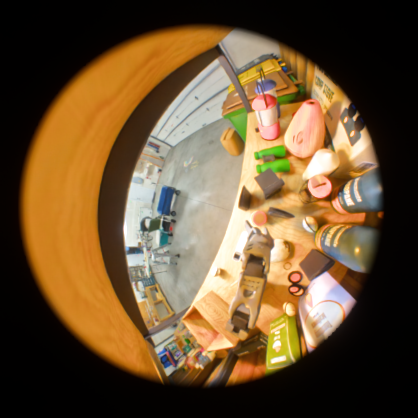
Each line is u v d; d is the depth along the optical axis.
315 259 0.092
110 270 0.079
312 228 0.126
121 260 0.096
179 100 1.402
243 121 0.563
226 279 0.334
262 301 0.181
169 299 2.554
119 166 0.078
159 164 4.881
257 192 0.320
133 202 4.435
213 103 1.414
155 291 3.262
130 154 0.083
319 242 0.097
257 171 0.297
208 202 1.841
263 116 0.175
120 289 0.088
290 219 0.209
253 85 0.263
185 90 1.065
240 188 0.381
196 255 1.837
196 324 0.266
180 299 1.995
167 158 4.790
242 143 1.282
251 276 0.100
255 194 0.326
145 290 3.029
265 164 0.261
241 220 0.357
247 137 0.362
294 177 0.204
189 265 1.946
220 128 1.902
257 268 0.102
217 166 1.805
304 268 0.110
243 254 0.146
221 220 1.555
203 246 1.742
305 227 0.149
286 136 0.162
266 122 0.192
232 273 0.324
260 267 0.099
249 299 0.084
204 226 1.816
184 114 1.998
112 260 0.084
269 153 0.249
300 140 0.118
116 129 0.050
